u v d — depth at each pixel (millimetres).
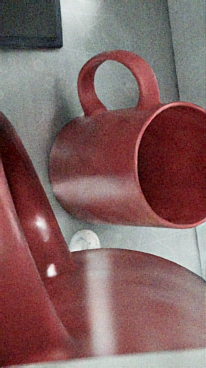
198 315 147
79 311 141
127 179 491
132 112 516
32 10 539
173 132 561
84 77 556
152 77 510
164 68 626
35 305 115
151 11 618
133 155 486
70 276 170
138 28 611
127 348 119
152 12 619
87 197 533
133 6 608
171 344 123
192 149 555
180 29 619
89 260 183
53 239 179
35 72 558
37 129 558
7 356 115
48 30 546
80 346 121
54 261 175
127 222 529
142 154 600
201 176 550
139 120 497
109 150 506
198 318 145
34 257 176
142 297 150
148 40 617
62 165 548
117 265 177
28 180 179
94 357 115
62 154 549
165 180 580
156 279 168
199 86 613
